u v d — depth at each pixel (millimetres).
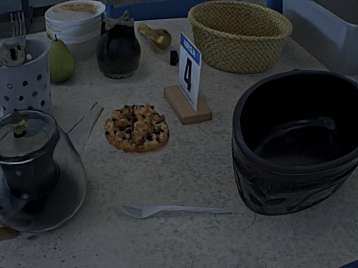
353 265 451
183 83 691
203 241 475
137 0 2998
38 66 559
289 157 581
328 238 479
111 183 547
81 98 711
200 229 490
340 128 626
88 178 552
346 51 781
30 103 582
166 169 575
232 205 524
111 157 589
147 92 735
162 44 887
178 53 867
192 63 632
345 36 757
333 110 638
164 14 1052
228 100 725
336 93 625
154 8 1035
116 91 734
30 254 440
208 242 474
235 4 903
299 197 462
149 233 481
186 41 638
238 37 732
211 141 630
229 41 748
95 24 775
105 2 2845
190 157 598
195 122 664
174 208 502
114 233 478
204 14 885
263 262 451
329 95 633
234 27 932
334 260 450
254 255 459
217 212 507
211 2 886
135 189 540
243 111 535
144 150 600
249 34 932
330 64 835
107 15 1004
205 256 457
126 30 723
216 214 511
